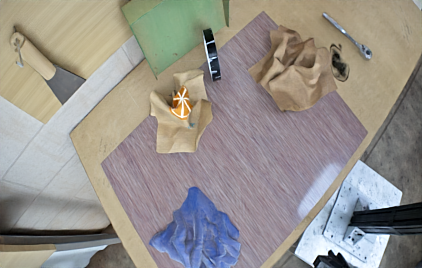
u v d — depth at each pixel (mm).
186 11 573
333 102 628
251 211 572
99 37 512
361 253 881
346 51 671
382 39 676
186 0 552
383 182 960
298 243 936
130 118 660
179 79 632
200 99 649
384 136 1478
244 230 561
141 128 646
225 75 669
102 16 481
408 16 697
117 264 1386
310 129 614
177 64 693
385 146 1459
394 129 1483
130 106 669
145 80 687
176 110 570
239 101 647
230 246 532
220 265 519
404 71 642
